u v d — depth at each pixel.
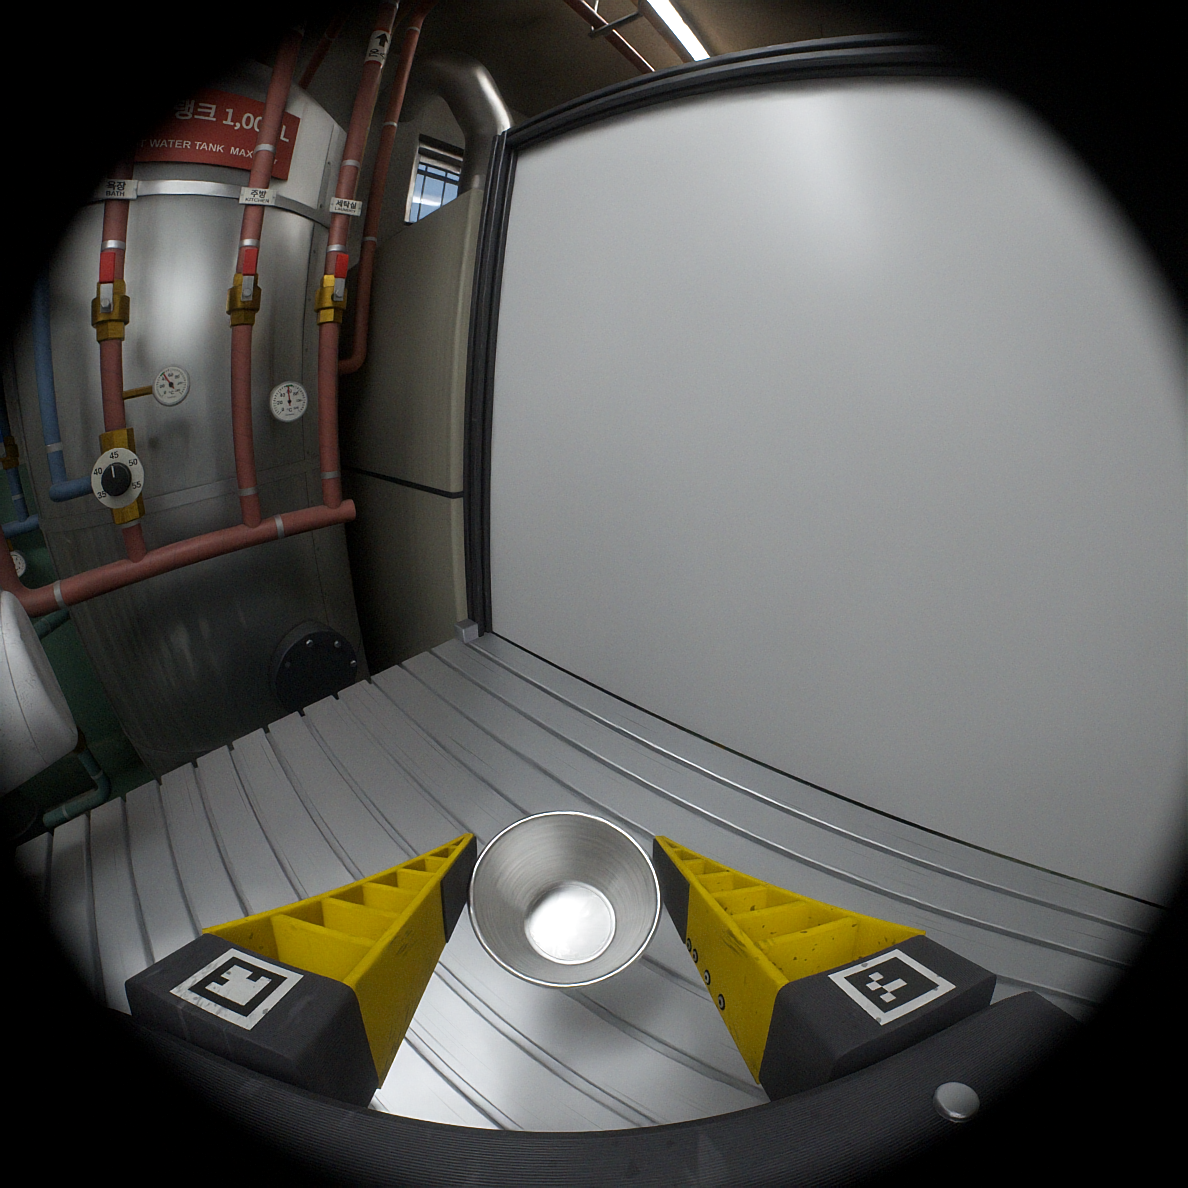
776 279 0.299
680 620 0.478
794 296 0.297
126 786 0.832
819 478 0.343
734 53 0.180
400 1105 0.120
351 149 0.383
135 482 0.350
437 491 0.985
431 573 1.115
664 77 0.229
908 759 0.353
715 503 0.412
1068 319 0.156
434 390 0.893
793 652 0.407
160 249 0.283
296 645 0.736
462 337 0.809
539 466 0.532
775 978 0.055
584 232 0.383
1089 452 0.181
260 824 0.301
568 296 0.426
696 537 0.436
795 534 0.373
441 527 1.019
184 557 0.461
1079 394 0.173
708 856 0.347
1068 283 0.143
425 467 0.997
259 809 0.320
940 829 0.340
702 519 0.426
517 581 0.622
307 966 0.057
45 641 0.603
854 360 0.289
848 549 0.346
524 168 0.386
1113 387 0.149
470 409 0.539
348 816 0.337
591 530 0.514
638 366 0.410
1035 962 0.166
